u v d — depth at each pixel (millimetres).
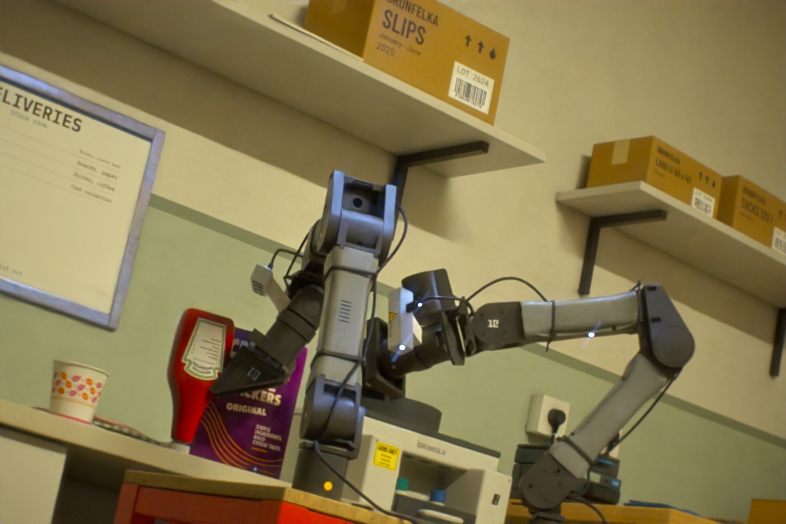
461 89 2991
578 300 2175
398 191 3205
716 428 3817
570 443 2121
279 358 2190
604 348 3581
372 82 2846
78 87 2784
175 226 2893
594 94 3621
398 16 2915
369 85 2864
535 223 3470
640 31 3741
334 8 2996
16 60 2709
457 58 2993
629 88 3699
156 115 2883
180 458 2125
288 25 2712
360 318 1944
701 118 3861
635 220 3463
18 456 1995
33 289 2687
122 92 2841
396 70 2902
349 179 2072
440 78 2963
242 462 2288
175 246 2890
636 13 3737
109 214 2800
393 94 2885
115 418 2785
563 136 3546
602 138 3627
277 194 3042
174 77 2913
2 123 2678
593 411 2143
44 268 2711
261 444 2306
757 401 3927
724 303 3867
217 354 2215
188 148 2922
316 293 2236
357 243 2060
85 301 2757
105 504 2725
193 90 2938
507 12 3464
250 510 1660
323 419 1859
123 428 2206
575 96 3580
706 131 3870
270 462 2310
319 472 1828
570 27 3588
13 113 2692
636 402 2139
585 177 3581
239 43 2787
